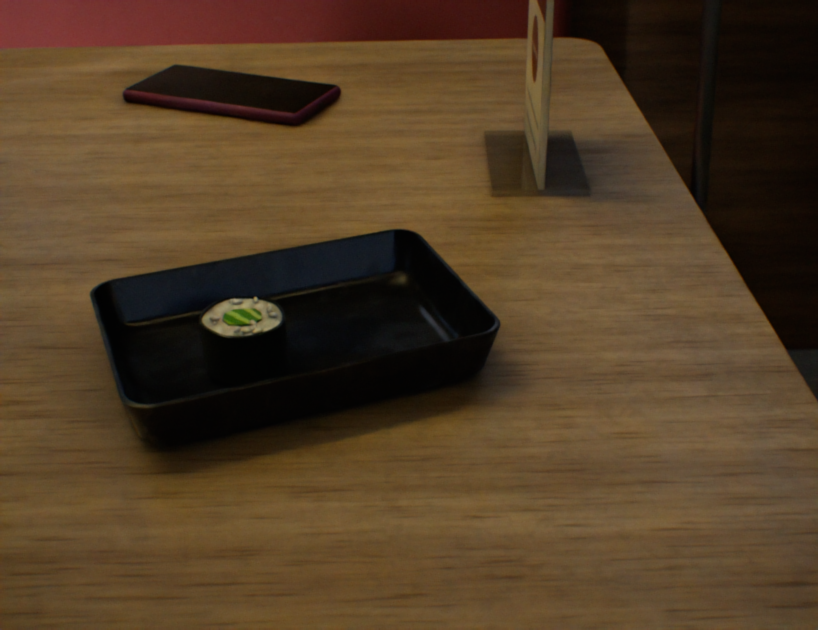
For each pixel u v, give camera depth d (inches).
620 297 22.23
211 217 25.79
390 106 32.36
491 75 34.77
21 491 17.11
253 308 19.78
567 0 54.15
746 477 17.19
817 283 65.42
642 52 58.43
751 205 62.87
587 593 15.06
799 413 18.66
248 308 19.79
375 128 30.79
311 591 15.15
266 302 19.97
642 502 16.70
